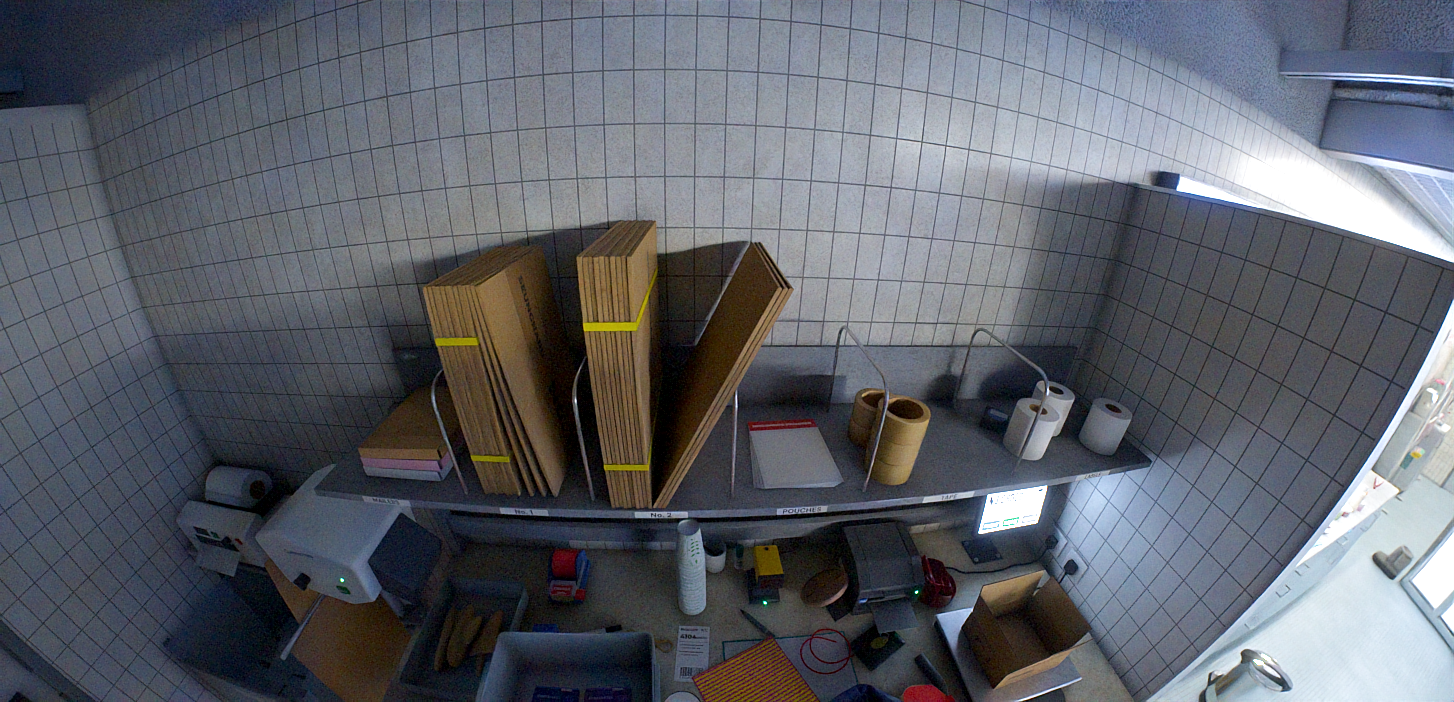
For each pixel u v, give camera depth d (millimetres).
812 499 769
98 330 614
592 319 572
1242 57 694
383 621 1077
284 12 546
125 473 681
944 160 835
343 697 826
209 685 800
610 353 597
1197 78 734
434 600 962
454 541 1157
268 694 754
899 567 1070
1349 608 1294
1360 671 956
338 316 870
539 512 717
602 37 686
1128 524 902
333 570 672
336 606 893
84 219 539
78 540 498
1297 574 1106
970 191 868
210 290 783
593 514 726
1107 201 889
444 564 1294
